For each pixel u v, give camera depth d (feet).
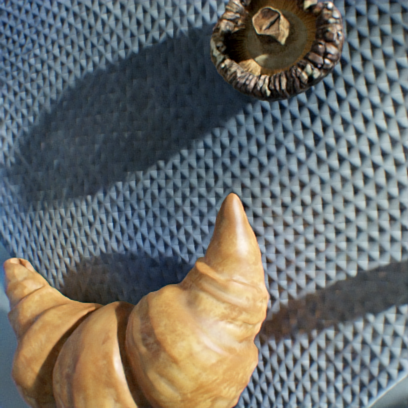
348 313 0.618
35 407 0.671
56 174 0.787
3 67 0.808
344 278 0.617
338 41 0.524
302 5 0.539
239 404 0.703
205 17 0.650
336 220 0.613
